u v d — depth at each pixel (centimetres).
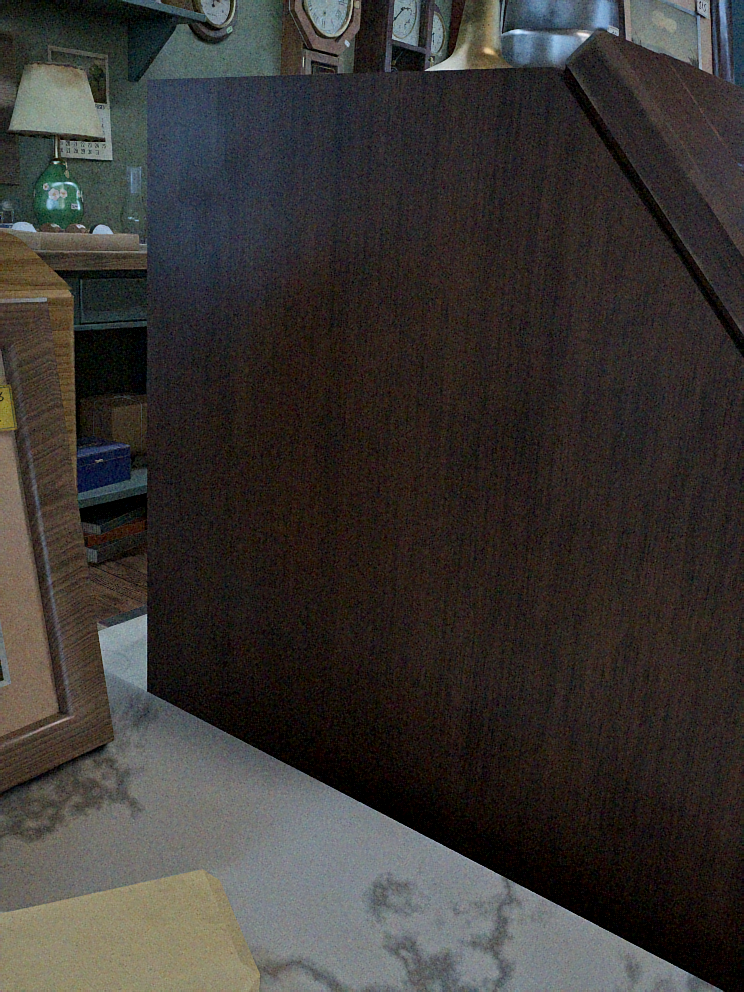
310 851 38.2
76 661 42.4
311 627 49.2
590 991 32.2
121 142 301.7
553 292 37.6
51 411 41.0
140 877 36.1
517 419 39.6
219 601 53.2
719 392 34.4
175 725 46.6
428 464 42.8
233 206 47.0
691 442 35.4
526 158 37.2
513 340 39.0
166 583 55.7
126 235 243.0
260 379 48.1
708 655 36.5
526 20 59.7
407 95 39.9
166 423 53.1
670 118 34.6
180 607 55.4
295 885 36.2
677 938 39.6
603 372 36.9
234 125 46.0
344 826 39.9
